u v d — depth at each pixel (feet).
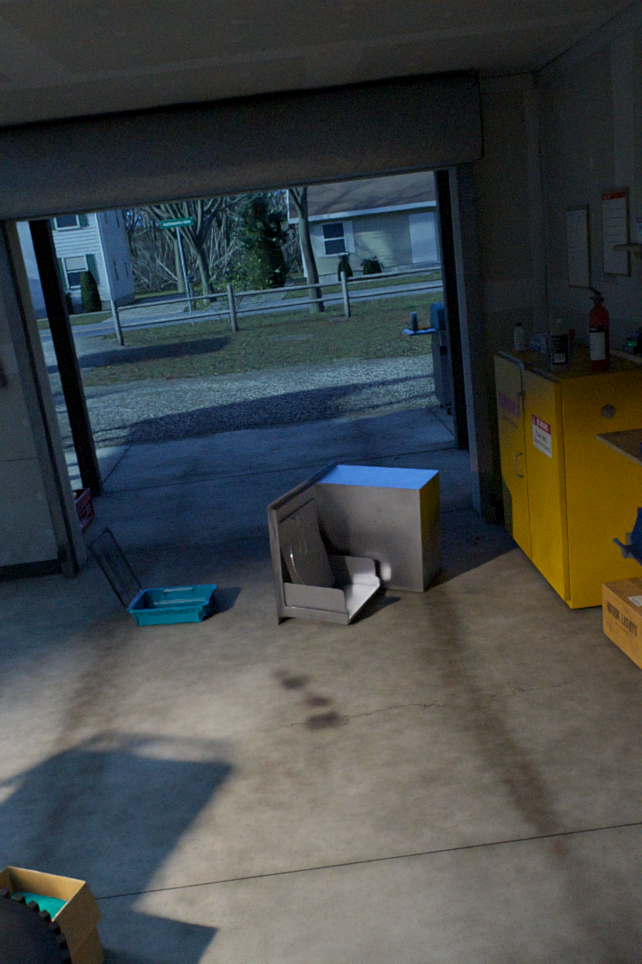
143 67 11.612
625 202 12.471
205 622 14.558
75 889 7.533
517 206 16.390
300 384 38.648
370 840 8.792
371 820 9.092
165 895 8.383
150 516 21.107
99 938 7.631
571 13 11.585
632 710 10.485
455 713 10.897
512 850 8.405
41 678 13.264
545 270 16.742
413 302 76.000
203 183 14.814
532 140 16.083
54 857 9.133
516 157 16.151
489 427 17.167
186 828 9.334
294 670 12.523
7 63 10.499
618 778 9.269
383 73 14.181
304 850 8.766
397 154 14.792
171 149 14.563
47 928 5.186
